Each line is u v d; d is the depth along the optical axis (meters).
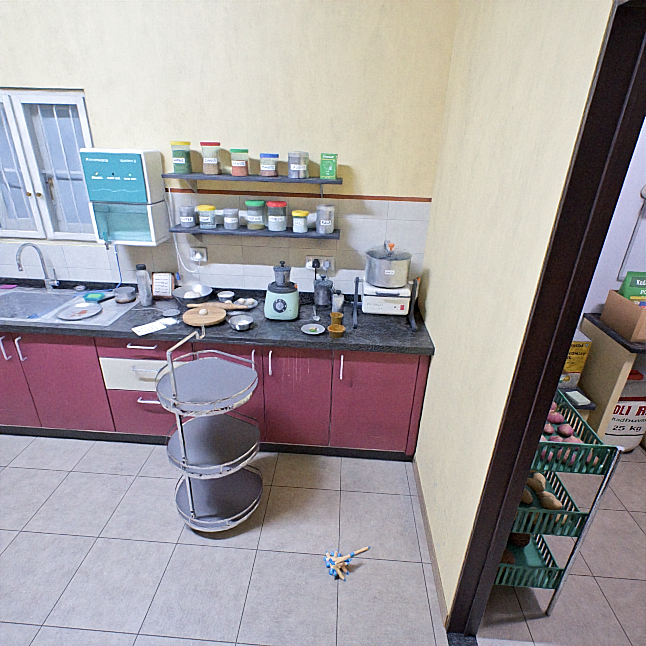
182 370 1.959
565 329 1.065
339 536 2.038
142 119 2.290
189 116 2.268
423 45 2.060
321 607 1.728
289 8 2.031
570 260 0.989
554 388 1.142
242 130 2.280
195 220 2.418
